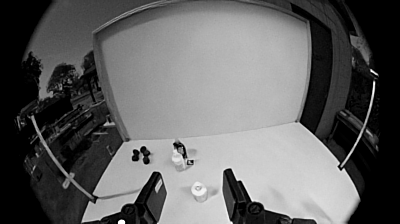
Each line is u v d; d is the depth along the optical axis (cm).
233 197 5.5
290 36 52.5
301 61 60.9
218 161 65.6
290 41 54.5
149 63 63.5
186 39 57.9
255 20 50.5
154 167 64.4
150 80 68.8
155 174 8.2
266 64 64.7
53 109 375.0
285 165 51.2
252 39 57.2
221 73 68.2
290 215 24.2
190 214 37.3
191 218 35.4
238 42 58.7
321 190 24.9
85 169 129.5
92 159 155.4
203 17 51.3
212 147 77.6
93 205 30.6
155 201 6.3
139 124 84.6
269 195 38.5
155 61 63.2
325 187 24.4
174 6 46.8
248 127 88.6
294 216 22.6
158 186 7.5
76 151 167.7
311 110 95.9
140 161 69.0
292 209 26.4
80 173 114.3
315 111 96.9
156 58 62.4
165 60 63.4
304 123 104.8
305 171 41.5
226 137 85.6
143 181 54.2
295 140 66.8
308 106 93.2
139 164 66.5
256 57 62.8
